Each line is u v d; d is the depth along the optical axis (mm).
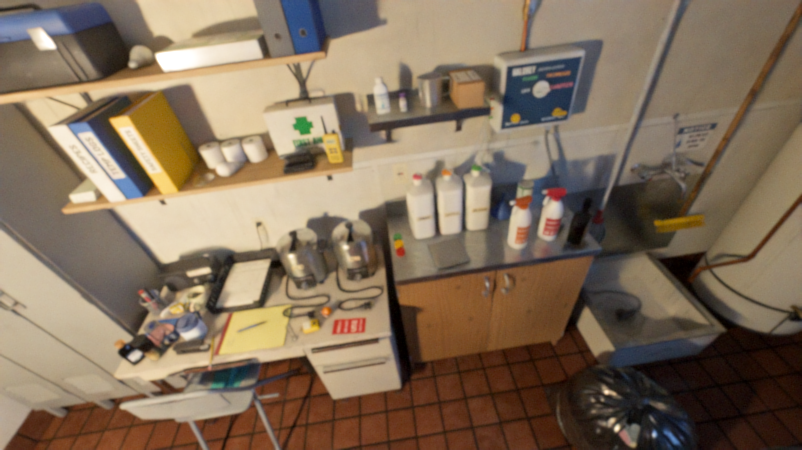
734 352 1912
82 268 1364
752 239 1764
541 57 1219
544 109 1348
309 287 1589
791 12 1329
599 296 2229
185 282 1661
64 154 1352
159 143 1172
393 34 1212
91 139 1071
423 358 1918
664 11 1271
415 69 1300
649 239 2147
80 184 1412
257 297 1591
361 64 1265
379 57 1256
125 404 1226
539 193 1750
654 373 1866
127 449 1835
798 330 1888
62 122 1081
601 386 1468
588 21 1262
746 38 1375
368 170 1569
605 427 1396
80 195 1230
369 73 1289
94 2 1010
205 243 1738
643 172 1684
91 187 1254
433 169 1609
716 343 1960
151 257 1756
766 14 1323
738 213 1874
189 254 1773
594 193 1831
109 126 1126
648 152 1696
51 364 1623
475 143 1544
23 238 1167
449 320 1691
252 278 1691
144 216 1587
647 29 1306
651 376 1857
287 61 990
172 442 1841
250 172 1296
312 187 1593
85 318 1439
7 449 1768
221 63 993
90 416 1996
